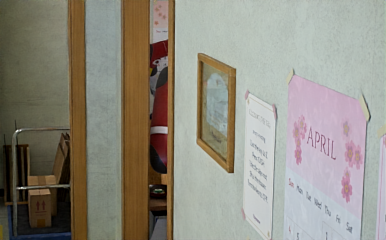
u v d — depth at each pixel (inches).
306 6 61.12
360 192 52.82
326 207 58.37
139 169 150.51
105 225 163.78
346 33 54.35
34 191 216.01
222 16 83.56
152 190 170.91
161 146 153.59
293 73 63.88
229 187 83.00
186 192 102.04
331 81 57.02
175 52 105.73
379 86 49.92
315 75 59.83
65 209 230.08
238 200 80.03
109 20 156.68
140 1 145.05
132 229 152.27
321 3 58.32
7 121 261.30
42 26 258.50
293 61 64.14
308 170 61.53
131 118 148.46
